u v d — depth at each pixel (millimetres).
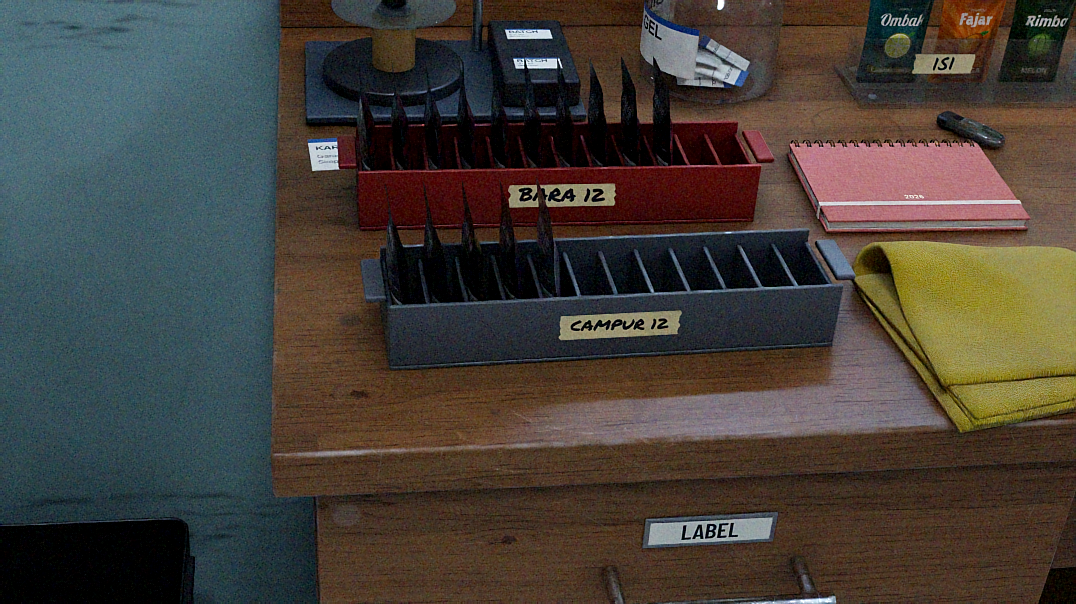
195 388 1409
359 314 877
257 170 1293
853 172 1032
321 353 843
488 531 832
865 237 982
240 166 1289
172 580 1438
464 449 783
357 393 815
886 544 878
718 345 861
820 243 892
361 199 942
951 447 826
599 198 964
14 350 1360
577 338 841
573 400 820
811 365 859
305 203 980
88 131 1252
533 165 963
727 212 983
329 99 1086
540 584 859
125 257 1323
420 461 783
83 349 1369
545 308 827
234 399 1422
